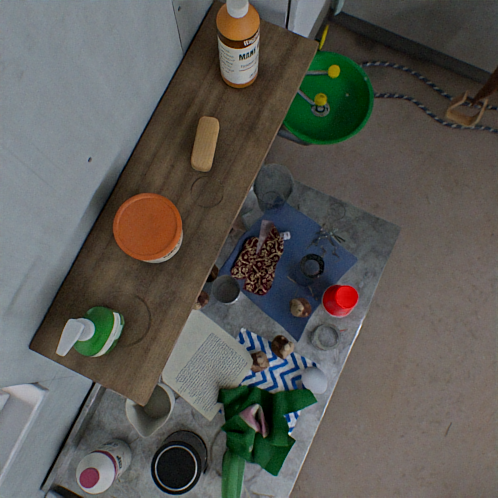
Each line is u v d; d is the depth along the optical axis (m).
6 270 0.644
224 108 0.881
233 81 0.861
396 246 2.347
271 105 0.882
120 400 1.351
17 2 0.458
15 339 0.755
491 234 2.357
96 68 0.639
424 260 2.335
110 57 0.660
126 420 1.341
